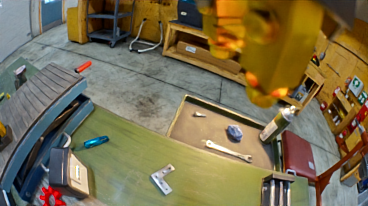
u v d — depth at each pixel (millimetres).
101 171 270
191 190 297
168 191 280
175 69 1760
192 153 375
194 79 1691
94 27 1888
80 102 388
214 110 586
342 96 1690
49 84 240
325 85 2714
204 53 1820
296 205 273
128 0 1841
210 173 341
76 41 1802
